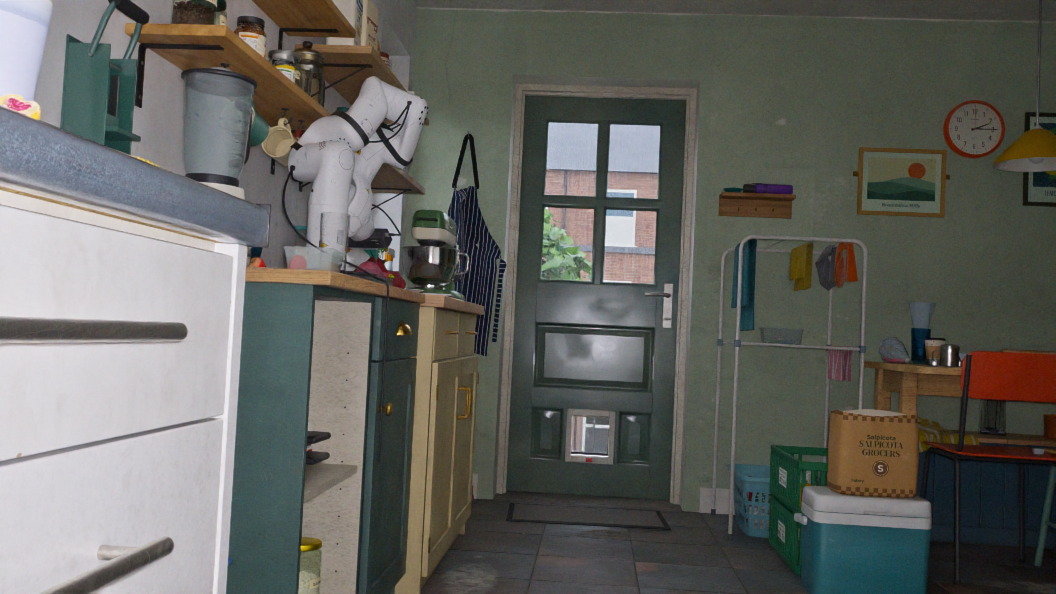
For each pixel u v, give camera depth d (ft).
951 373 11.138
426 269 11.221
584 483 15.449
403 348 8.374
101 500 2.151
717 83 14.873
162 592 2.483
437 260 11.218
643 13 15.010
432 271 11.234
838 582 9.843
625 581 10.240
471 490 12.195
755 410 14.598
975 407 14.359
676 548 11.984
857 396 14.495
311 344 5.864
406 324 8.225
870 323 14.531
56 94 5.379
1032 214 14.428
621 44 15.013
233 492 5.825
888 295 14.530
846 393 14.509
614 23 15.037
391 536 8.351
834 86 14.737
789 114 14.768
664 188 15.572
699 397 14.670
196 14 6.202
